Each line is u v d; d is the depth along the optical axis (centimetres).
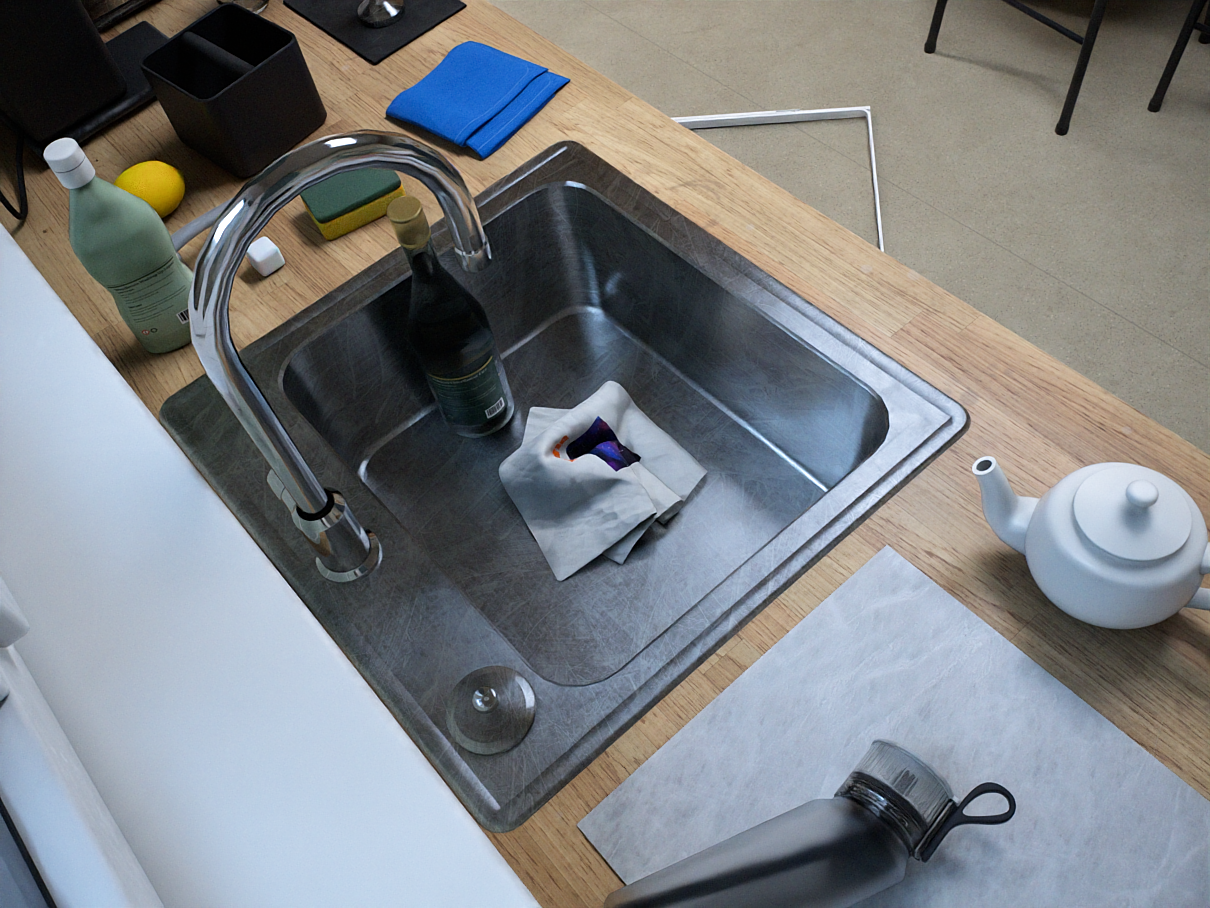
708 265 103.8
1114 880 69.6
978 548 83.9
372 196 111.5
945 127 241.4
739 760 77.0
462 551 109.8
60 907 52.3
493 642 84.6
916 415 91.2
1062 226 220.9
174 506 71.2
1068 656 78.3
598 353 122.1
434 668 84.0
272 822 58.5
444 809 57.6
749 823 74.6
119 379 78.3
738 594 84.1
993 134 238.2
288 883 56.6
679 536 107.4
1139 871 69.7
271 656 64.1
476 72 123.7
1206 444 189.0
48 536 71.2
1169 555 71.5
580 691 81.4
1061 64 247.9
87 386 78.2
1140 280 210.7
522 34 128.4
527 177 114.2
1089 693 76.6
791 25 268.6
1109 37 250.9
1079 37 221.2
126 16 141.7
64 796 55.5
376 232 112.8
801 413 104.3
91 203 93.0
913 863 71.8
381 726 60.7
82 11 118.9
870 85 252.4
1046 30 255.1
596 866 74.4
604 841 75.2
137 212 95.8
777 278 102.1
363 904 55.5
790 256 103.4
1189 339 201.6
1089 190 225.4
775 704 78.9
